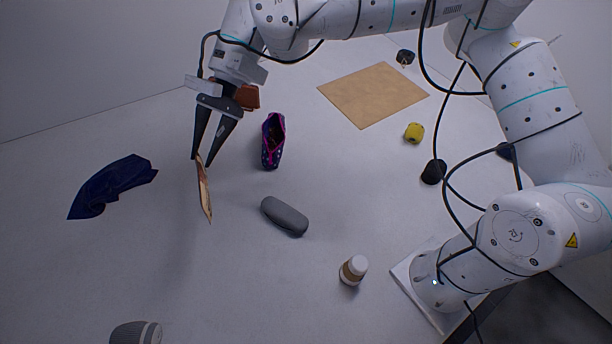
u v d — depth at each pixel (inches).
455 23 21.01
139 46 36.69
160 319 25.49
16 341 23.75
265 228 31.43
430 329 26.68
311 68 49.88
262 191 34.22
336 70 50.09
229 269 28.53
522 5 17.39
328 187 35.29
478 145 41.68
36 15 28.94
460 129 43.44
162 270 27.99
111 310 25.62
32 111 34.94
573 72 36.48
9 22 28.17
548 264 15.08
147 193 32.89
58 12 29.76
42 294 25.96
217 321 25.74
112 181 32.29
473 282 21.71
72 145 36.12
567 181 17.11
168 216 31.40
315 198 34.21
